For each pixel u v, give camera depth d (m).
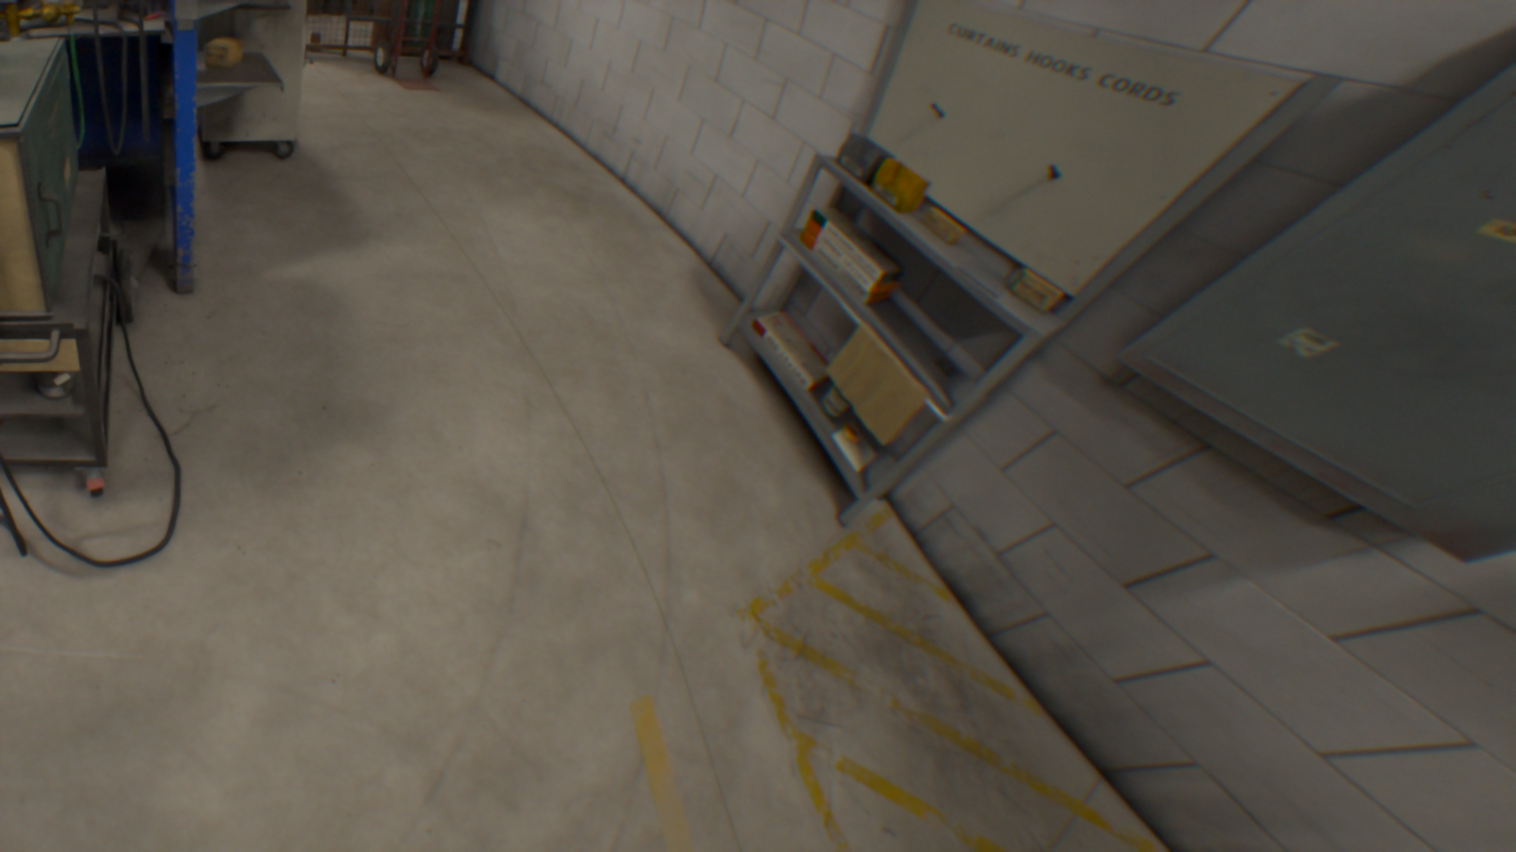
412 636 1.001
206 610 1.116
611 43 2.481
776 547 0.836
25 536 1.287
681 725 0.607
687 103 1.960
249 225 2.339
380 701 0.896
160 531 1.288
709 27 1.709
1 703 0.951
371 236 2.234
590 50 2.682
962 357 0.523
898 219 0.680
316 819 0.712
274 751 0.844
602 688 0.769
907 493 0.644
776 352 1.246
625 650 0.820
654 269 1.923
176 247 1.893
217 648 1.042
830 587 0.648
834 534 0.757
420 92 3.599
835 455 0.862
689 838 0.391
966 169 0.504
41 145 0.969
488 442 1.391
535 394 1.502
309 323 1.849
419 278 1.999
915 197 0.664
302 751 0.836
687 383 1.411
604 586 0.971
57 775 0.826
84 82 2.586
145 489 1.388
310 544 1.225
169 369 1.724
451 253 2.112
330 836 0.677
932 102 0.596
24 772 0.830
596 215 2.288
